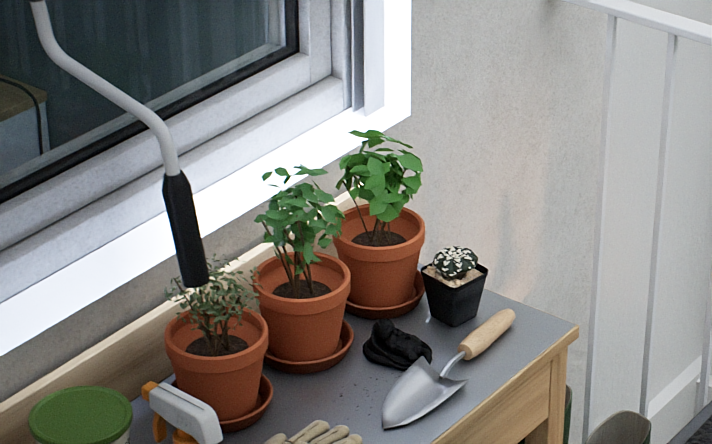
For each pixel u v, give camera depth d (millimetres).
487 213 3050
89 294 2305
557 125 3162
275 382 2427
